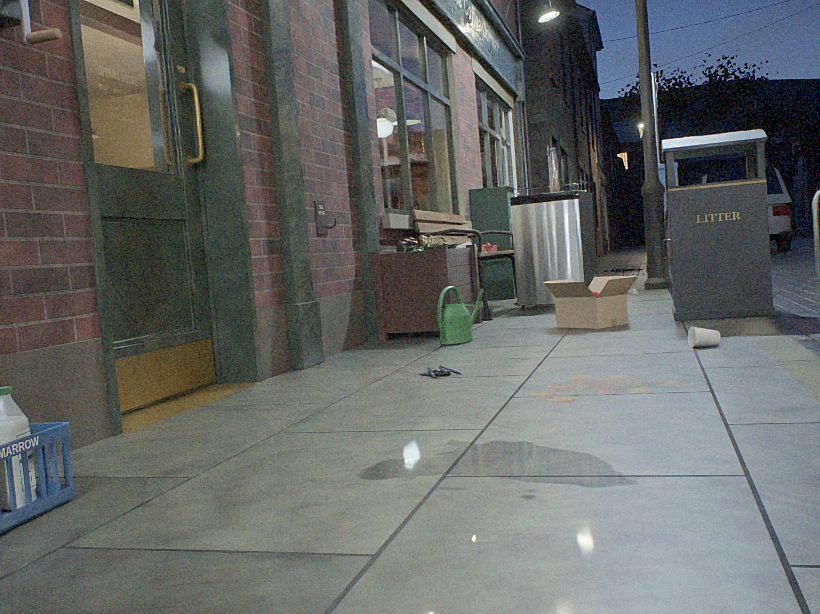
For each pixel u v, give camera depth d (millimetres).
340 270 4413
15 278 2148
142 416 2777
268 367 3521
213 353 3429
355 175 4697
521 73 10937
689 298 4517
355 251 4657
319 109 4264
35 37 2096
